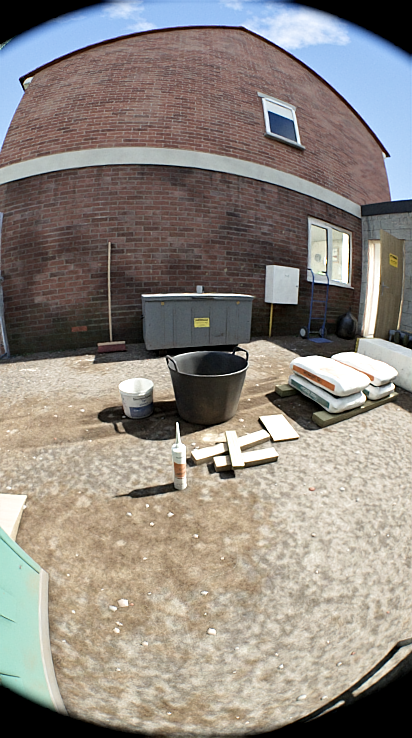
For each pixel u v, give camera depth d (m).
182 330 2.492
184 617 0.365
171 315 2.405
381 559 0.423
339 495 0.759
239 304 2.575
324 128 2.516
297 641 0.247
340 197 3.118
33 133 1.533
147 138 2.119
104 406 1.485
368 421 1.258
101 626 0.298
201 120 2.154
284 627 0.304
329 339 3.589
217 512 0.751
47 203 2.107
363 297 3.905
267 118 2.271
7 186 1.779
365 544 0.508
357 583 0.375
